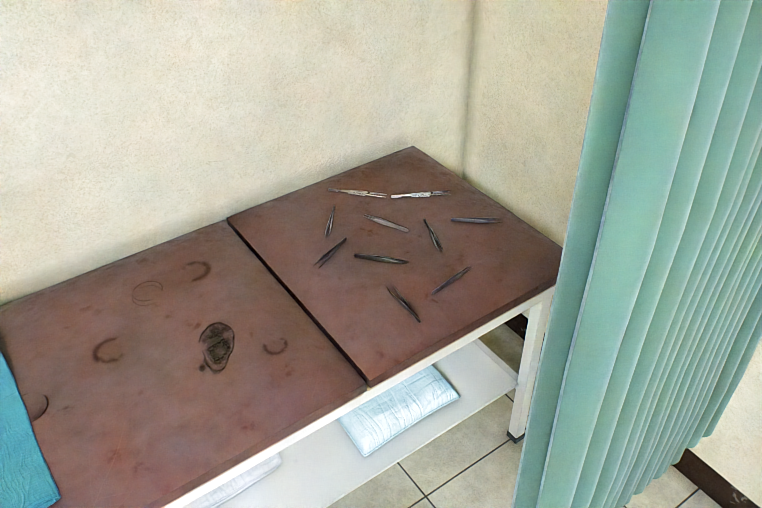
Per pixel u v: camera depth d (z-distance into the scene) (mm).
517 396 1776
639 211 749
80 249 1475
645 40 625
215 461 1111
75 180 1386
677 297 942
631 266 804
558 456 1068
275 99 1564
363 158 1826
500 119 1861
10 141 1271
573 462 1074
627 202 742
